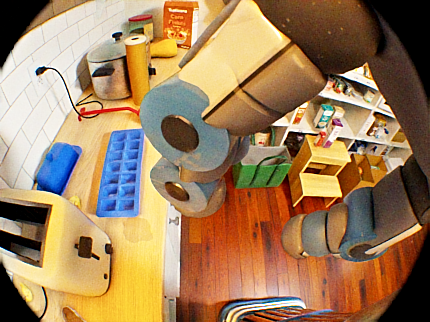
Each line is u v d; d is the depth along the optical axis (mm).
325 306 1020
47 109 504
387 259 1193
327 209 1512
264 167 1369
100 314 295
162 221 447
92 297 315
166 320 440
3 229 193
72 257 227
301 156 1451
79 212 283
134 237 416
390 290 993
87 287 253
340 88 1092
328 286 1116
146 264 383
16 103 341
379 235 54
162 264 389
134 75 569
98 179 494
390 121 1399
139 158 506
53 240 212
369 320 173
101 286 300
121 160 498
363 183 1328
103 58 545
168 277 616
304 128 1383
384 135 1436
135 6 949
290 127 1370
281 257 1267
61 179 451
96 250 309
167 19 908
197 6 829
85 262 260
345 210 75
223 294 1102
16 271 163
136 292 343
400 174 50
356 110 1377
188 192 62
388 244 53
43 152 507
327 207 1524
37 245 231
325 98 1501
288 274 1190
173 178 60
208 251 1274
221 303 1064
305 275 1182
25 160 413
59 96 563
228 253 1274
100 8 631
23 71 336
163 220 448
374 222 59
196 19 891
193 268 1196
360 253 64
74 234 247
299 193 1422
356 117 1387
